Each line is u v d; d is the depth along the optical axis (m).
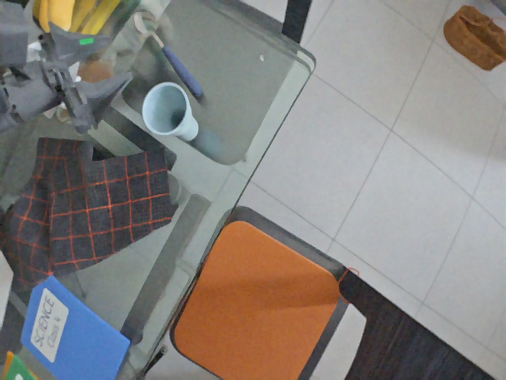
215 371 0.568
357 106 1.088
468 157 1.082
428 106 1.090
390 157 1.080
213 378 1.041
